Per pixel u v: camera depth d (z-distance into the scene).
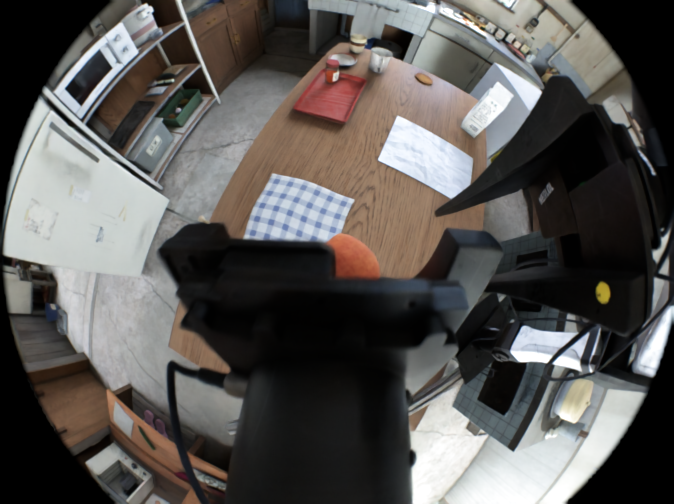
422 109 0.599
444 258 0.064
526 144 0.064
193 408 0.914
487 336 0.410
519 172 0.077
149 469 0.469
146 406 0.809
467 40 0.847
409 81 0.624
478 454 1.009
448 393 1.118
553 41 0.486
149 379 0.894
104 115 0.576
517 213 1.426
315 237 0.484
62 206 0.310
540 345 0.237
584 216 0.053
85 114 0.315
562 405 0.455
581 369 0.133
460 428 1.072
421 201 0.532
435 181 0.546
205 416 0.916
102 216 0.577
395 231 0.509
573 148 0.059
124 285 0.981
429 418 1.074
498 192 0.108
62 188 0.286
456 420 1.083
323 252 0.053
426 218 0.525
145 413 0.768
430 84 0.635
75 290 0.853
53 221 0.271
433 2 0.827
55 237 0.295
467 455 1.022
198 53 0.754
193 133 1.223
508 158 0.077
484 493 0.607
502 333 0.357
